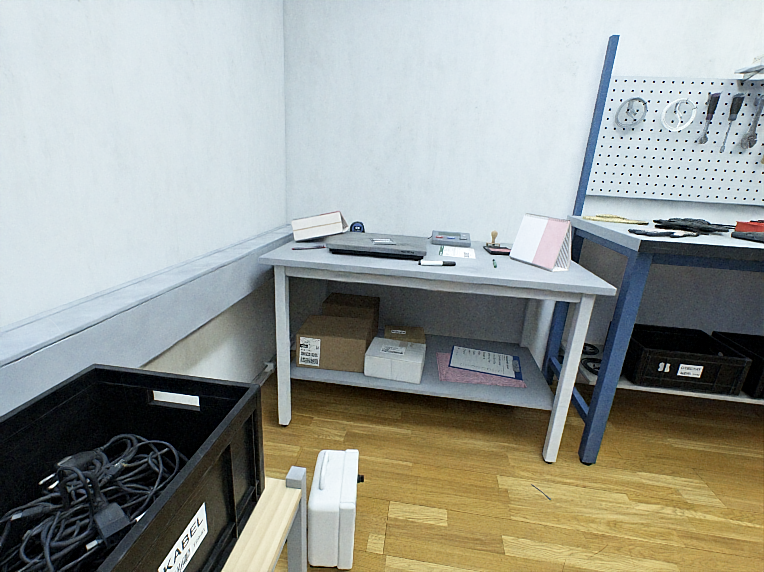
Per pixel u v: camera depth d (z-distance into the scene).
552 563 1.082
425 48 1.698
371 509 1.220
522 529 1.181
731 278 1.803
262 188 1.690
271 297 1.907
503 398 1.482
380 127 1.820
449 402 1.811
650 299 1.882
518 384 1.580
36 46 0.697
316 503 0.961
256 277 1.439
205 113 1.224
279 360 1.483
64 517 0.452
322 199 1.960
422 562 1.064
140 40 0.934
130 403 0.637
